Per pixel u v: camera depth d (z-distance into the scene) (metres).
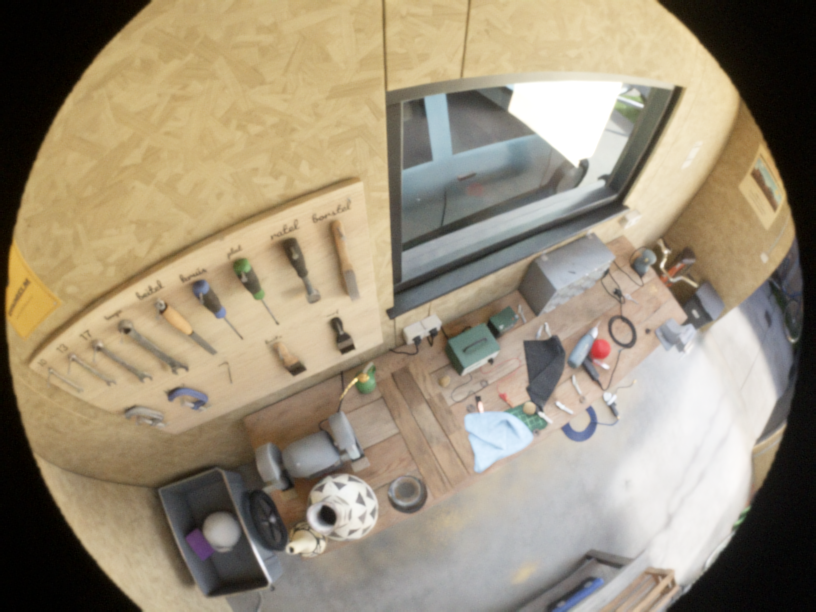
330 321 0.912
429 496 1.108
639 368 2.245
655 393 2.143
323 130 0.463
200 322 0.641
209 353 0.746
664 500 1.736
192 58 0.269
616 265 1.592
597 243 1.353
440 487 1.114
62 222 0.303
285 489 1.051
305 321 0.849
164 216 0.430
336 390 1.293
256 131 0.408
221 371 0.841
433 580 1.615
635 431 2.016
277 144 0.444
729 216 1.711
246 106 0.368
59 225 0.301
